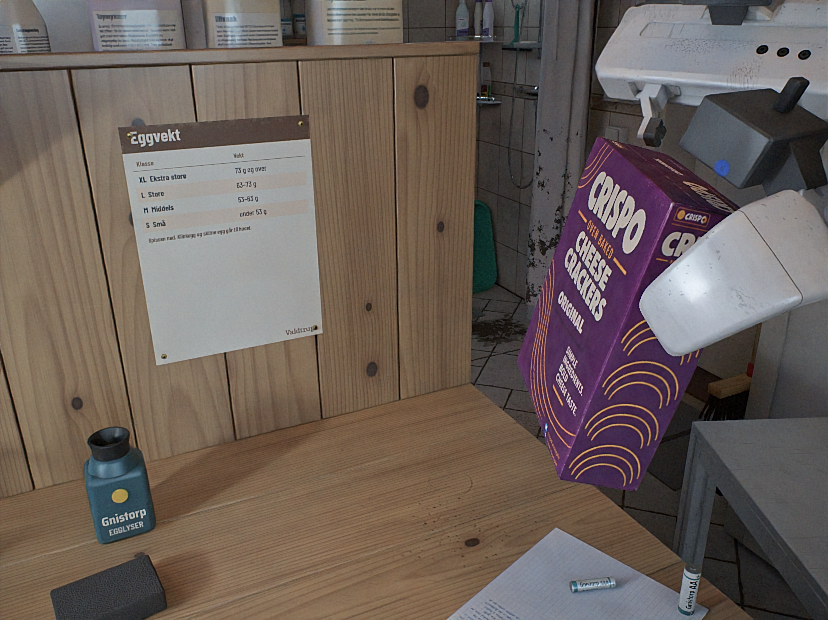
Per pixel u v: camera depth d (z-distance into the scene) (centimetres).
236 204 83.5
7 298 76.2
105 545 75.5
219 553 74.1
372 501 81.9
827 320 163.0
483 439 93.7
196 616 66.3
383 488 84.1
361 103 86.1
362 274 93.9
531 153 347.6
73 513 80.5
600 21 289.0
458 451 91.1
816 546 90.8
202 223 82.5
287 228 87.2
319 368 95.9
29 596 68.9
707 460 114.3
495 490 83.5
